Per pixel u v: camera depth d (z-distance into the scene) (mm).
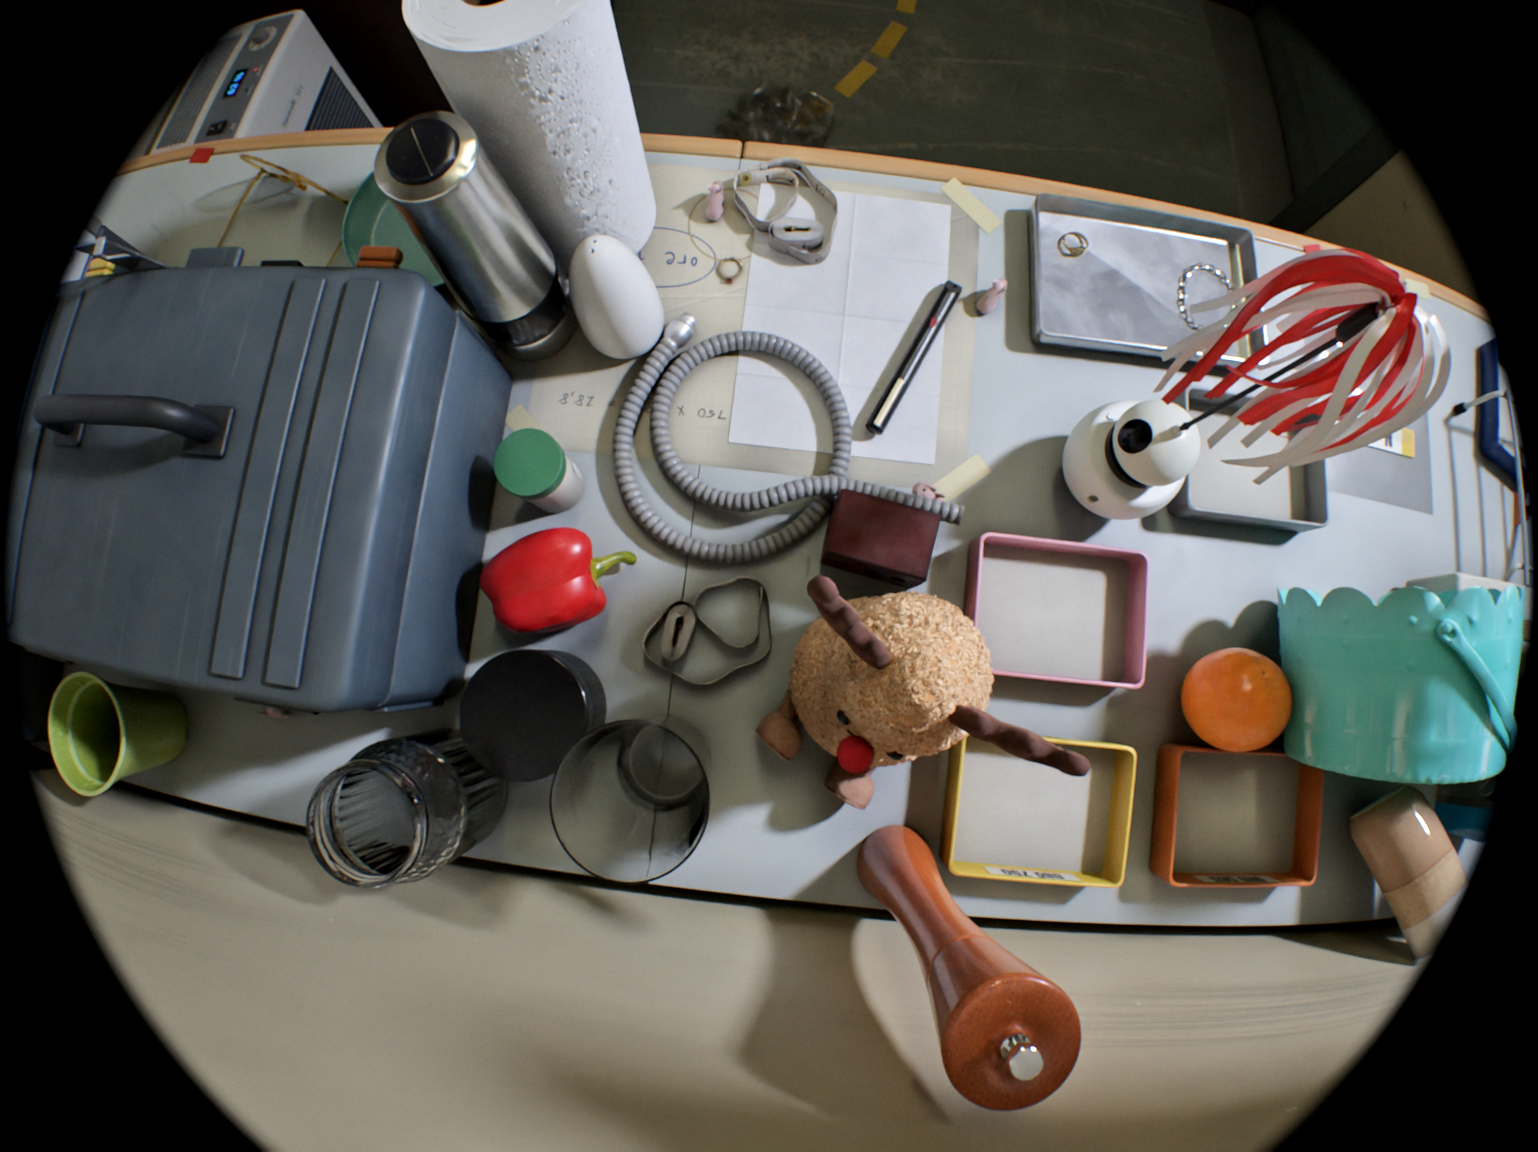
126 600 356
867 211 558
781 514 525
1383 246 1093
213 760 497
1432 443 539
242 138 570
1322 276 258
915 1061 311
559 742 444
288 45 960
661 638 498
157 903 334
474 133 349
